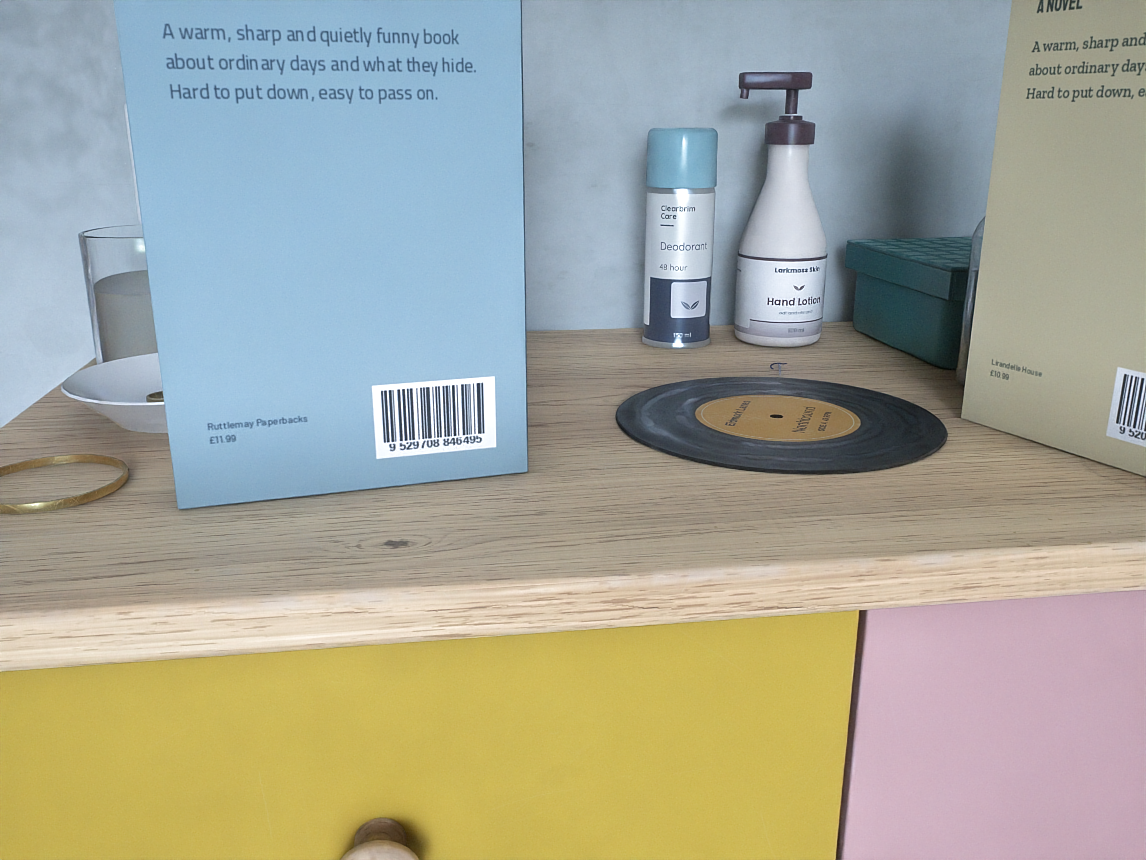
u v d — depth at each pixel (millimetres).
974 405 531
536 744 386
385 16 386
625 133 752
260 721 366
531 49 725
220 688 360
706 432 513
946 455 484
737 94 756
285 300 405
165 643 339
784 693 395
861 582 371
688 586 361
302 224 399
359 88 391
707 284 702
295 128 388
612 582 358
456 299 426
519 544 384
